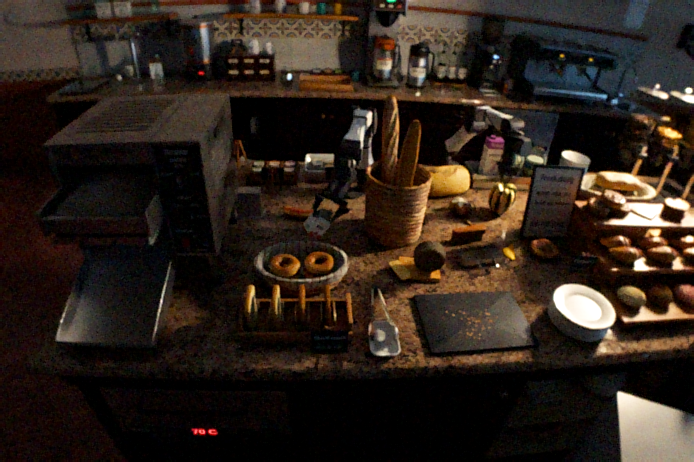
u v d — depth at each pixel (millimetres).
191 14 3287
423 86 3379
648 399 1539
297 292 1308
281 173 1798
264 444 1717
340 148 1370
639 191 1678
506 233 1674
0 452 1664
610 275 1344
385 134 1481
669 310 1284
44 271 2686
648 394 1541
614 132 3476
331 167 1800
